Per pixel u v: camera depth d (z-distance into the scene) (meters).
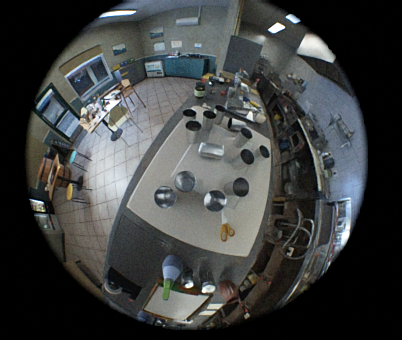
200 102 0.679
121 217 0.300
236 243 0.281
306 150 0.856
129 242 0.250
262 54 1.649
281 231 0.601
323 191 0.356
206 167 0.429
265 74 2.397
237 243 0.280
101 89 1.622
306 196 0.818
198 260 0.252
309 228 0.307
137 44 1.490
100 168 1.177
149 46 1.808
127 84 1.194
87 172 1.087
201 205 0.356
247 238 0.289
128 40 1.037
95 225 0.718
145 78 2.978
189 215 0.334
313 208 0.381
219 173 0.421
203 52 1.980
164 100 2.055
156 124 1.667
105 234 0.709
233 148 0.486
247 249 0.261
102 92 1.731
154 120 1.714
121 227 0.277
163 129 0.529
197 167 0.426
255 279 0.406
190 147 0.468
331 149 0.448
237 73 0.871
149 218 0.310
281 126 1.804
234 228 0.314
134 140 1.481
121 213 0.309
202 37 1.415
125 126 1.622
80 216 0.664
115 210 0.942
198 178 0.404
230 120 0.534
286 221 0.674
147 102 2.014
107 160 1.262
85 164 1.145
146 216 0.312
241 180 0.324
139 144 1.452
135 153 1.374
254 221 0.326
